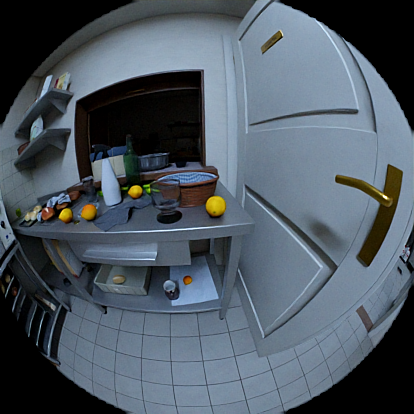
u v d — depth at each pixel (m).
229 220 0.400
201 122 0.785
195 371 0.397
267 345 0.416
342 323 0.404
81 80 0.396
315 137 0.245
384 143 0.057
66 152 0.650
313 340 0.422
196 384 0.296
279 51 0.196
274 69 0.281
